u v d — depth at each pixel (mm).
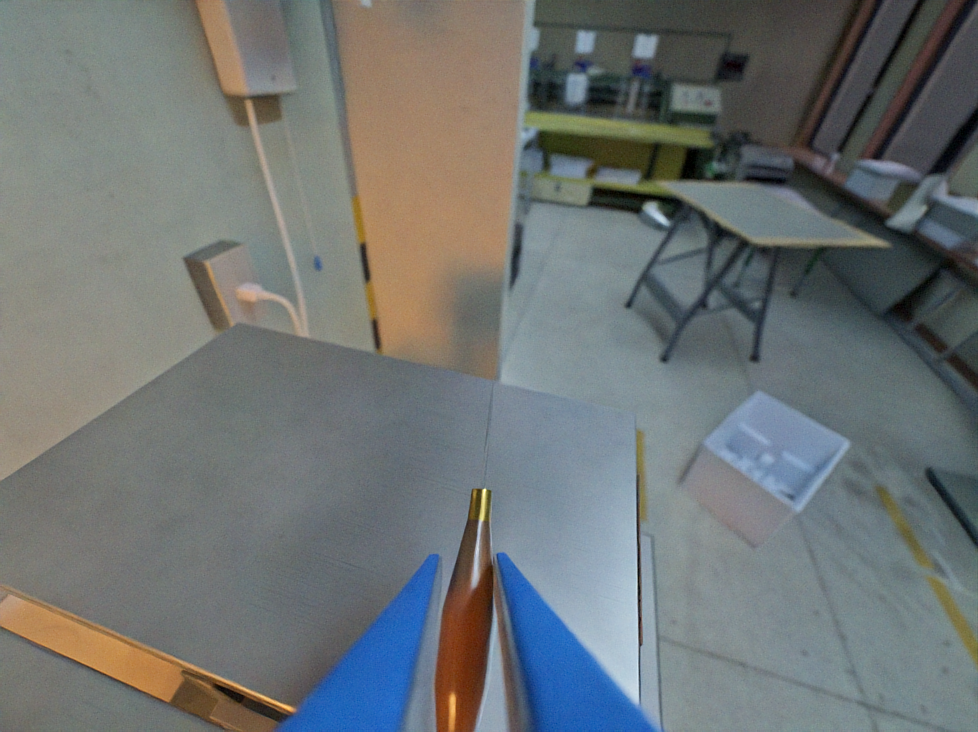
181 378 283
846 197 3718
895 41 3653
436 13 668
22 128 370
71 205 416
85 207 427
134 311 497
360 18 702
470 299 986
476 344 1065
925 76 3218
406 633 88
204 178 548
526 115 4299
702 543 1396
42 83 376
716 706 1043
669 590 1265
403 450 244
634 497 227
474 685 120
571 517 215
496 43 670
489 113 734
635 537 208
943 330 2463
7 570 179
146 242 493
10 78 356
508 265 943
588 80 4226
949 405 2071
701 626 1189
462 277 955
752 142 4197
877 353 2422
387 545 197
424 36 692
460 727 116
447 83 724
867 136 3604
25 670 152
